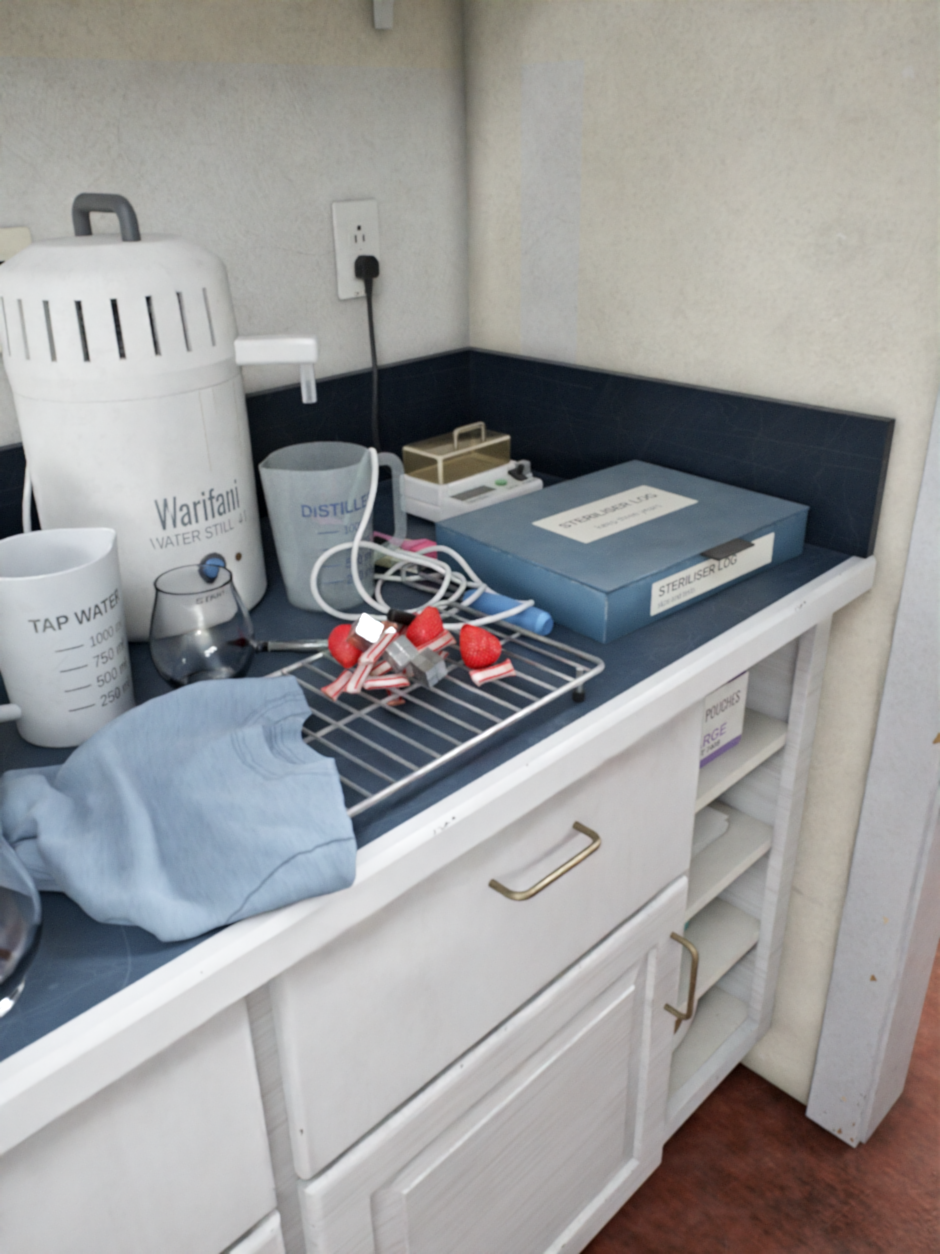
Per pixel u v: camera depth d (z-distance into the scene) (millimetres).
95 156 1032
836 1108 1423
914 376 1041
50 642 768
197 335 888
